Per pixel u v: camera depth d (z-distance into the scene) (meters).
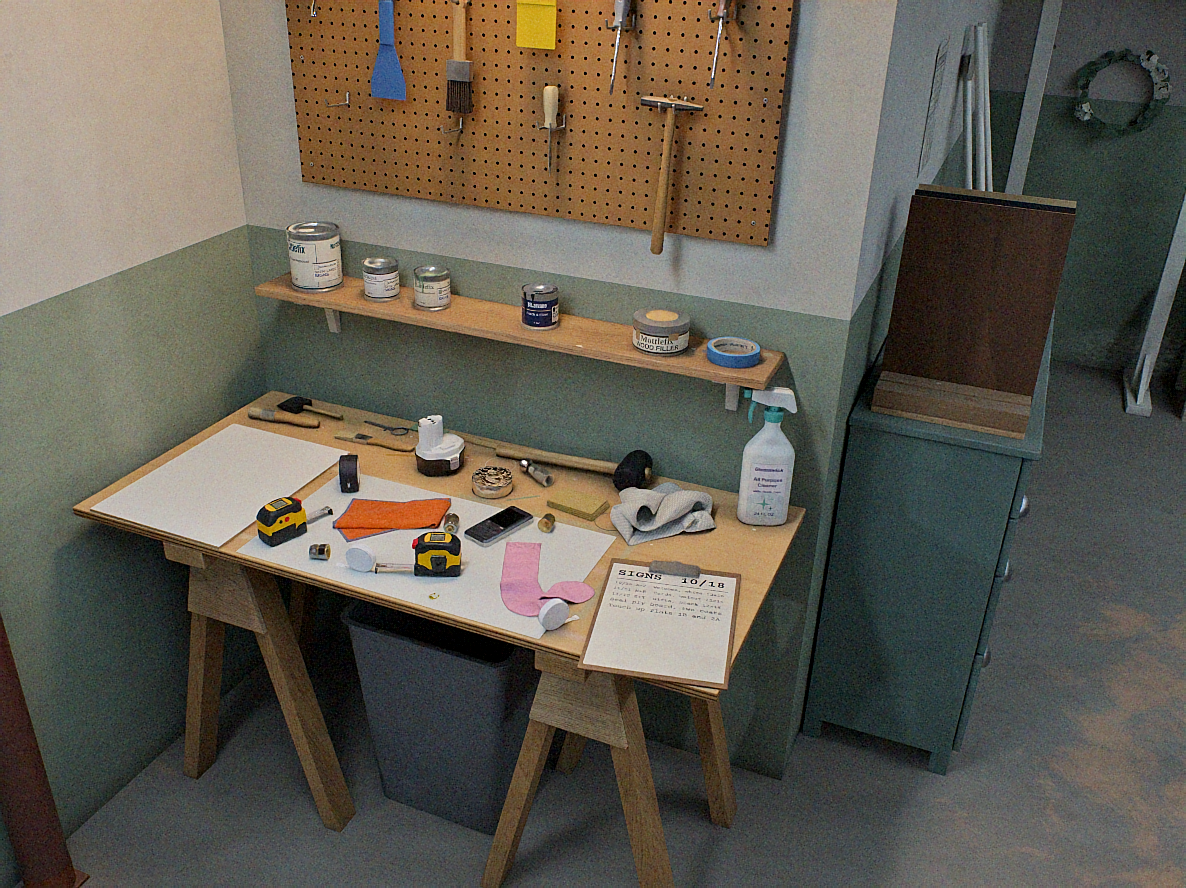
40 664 2.078
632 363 1.963
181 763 2.443
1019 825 2.342
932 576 2.264
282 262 2.378
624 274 2.061
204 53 2.150
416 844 2.254
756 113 1.811
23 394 1.913
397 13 1.991
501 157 2.033
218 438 2.265
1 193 1.789
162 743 2.466
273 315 2.453
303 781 2.404
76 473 2.064
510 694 2.088
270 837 2.260
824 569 2.376
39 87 1.814
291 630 2.143
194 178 2.195
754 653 2.322
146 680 2.372
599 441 2.247
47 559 2.041
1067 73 4.268
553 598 1.764
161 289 2.173
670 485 2.111
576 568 1.873
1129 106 4.232
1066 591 3.151
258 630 2.072
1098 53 4.197
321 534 1.950
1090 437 4.073
